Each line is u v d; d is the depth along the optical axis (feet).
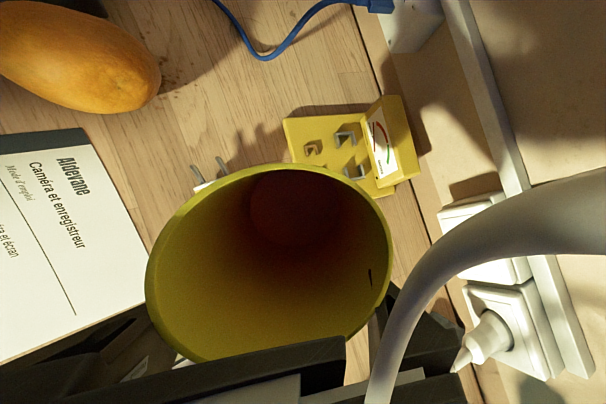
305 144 1.103
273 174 0.716
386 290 0.431
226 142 1.011
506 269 0.826
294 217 0.746
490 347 0.853
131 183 0.880
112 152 0.875
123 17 0.948
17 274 0.770
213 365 0.262
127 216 0.863
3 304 0.757
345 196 0.651
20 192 0.793
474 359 0.838
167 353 0.365
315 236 0.771
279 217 0.733
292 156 1.079
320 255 0.681
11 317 0.758
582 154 0.705
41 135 0.824
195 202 0.330
